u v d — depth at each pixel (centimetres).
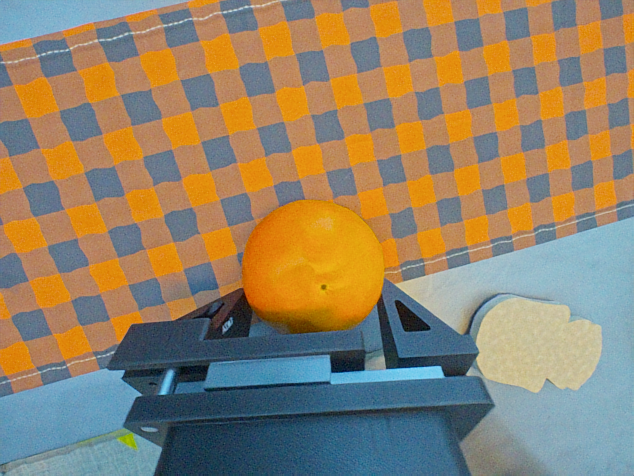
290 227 11.3
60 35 13.4
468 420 8.0
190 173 14.9
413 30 15.3
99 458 16.4
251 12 14.2
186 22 13.9
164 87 14.2
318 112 15.3
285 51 14.7
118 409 16.2
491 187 17.1
